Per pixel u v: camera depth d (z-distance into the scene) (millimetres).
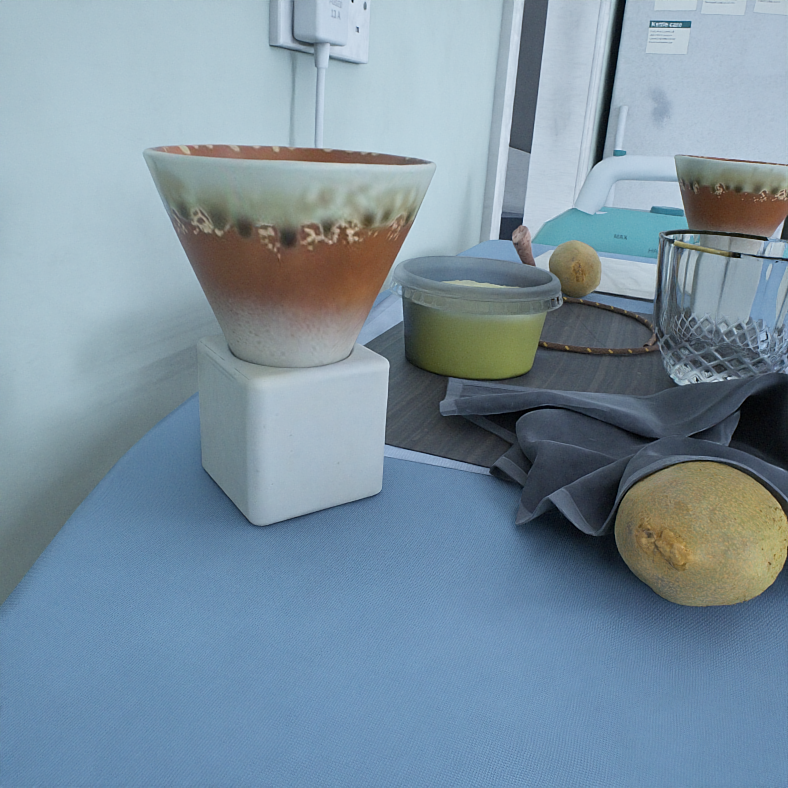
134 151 372
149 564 220
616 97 2089
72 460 373
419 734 165
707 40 1951
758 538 190
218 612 201
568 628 204
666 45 1993
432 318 382
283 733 163
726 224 479
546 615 209
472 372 387
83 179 343
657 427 307
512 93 1014
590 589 222
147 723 163
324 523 249
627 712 175
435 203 850
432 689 179
